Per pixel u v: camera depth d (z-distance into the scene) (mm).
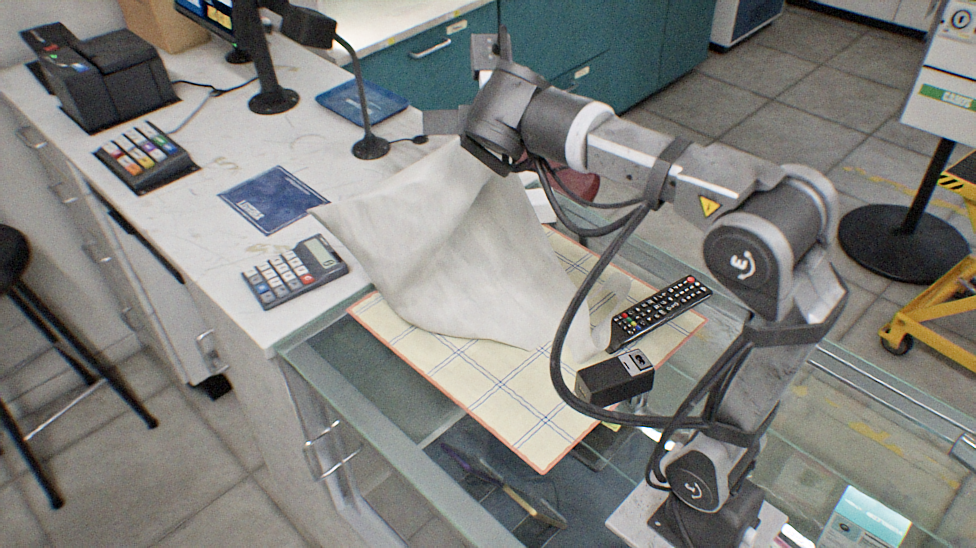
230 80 1617
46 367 2121
